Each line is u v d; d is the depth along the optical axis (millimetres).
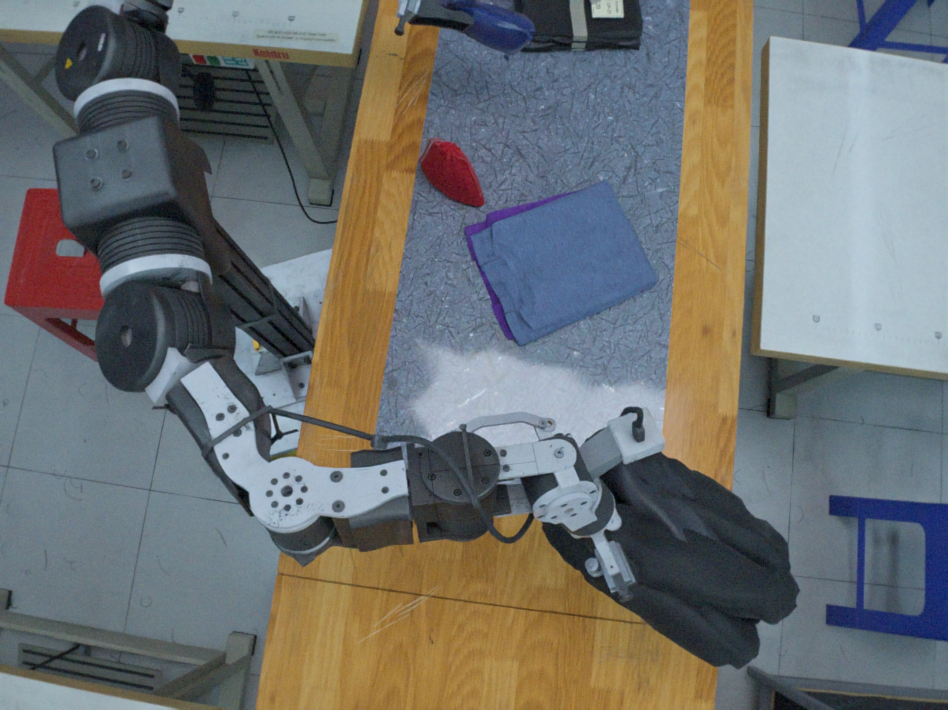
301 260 1434
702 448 1065
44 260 1465
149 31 737
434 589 1029
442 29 1210
